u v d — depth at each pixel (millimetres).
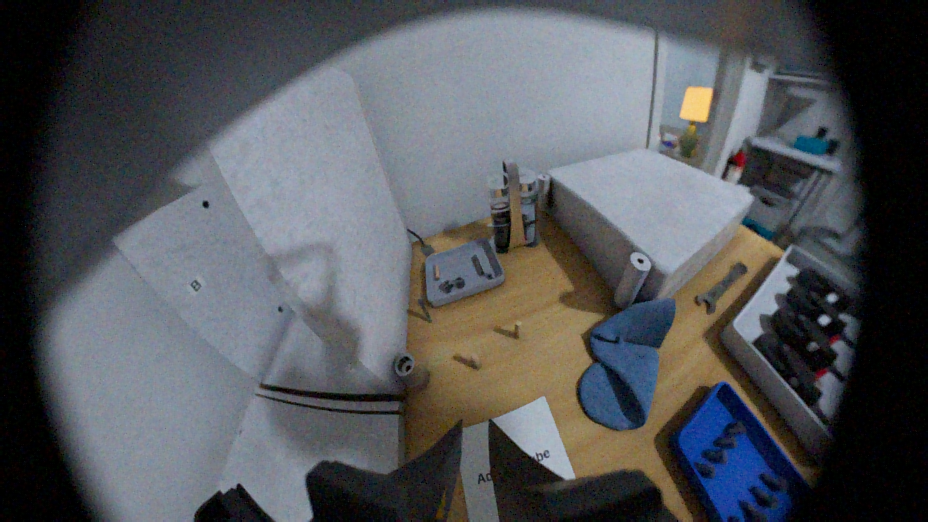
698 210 130
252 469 104
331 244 146
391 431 152
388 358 192
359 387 198
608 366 135
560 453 106
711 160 407
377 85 290
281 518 72
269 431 149
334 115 178
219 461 105
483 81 304
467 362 213
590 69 276
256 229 72
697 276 135
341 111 197
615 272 192
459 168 394
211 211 185
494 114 339
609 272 205
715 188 134
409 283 348
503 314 247
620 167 280
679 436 54
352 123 228
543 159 393
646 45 217
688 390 75
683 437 55
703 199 135
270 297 300
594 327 180
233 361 176
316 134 142
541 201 352
